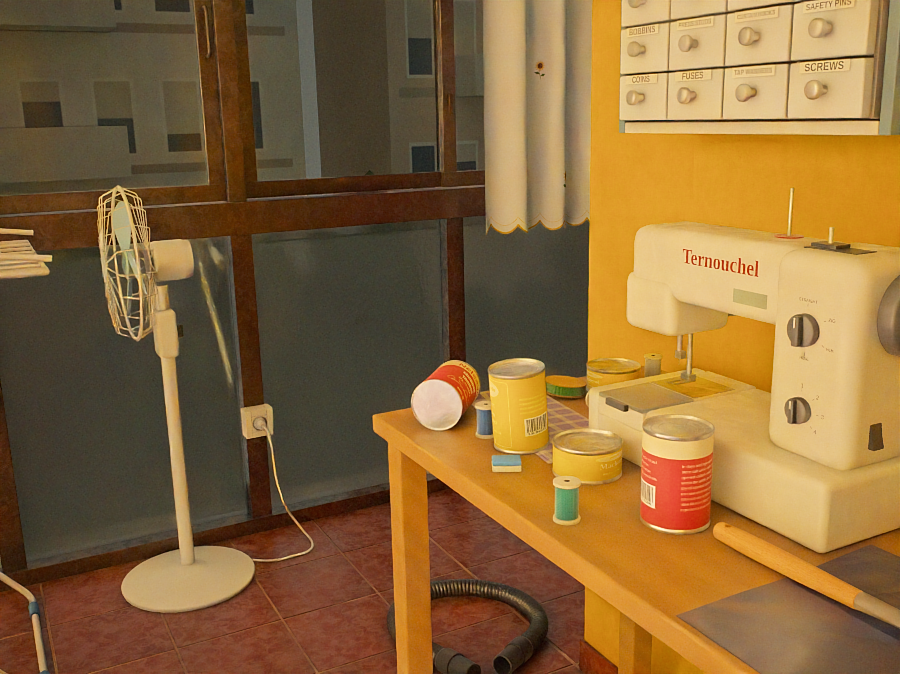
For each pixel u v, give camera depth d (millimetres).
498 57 2681
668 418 999
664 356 1633
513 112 2697
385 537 2664
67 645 2147
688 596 833
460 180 2829
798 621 787
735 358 1478
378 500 2883
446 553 2561
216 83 2430
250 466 2671
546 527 979
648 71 1309
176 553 2550
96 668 2054
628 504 1031
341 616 2246
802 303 923
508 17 2642
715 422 1069
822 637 762
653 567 887
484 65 2669
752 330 1437
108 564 2519
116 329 2230
